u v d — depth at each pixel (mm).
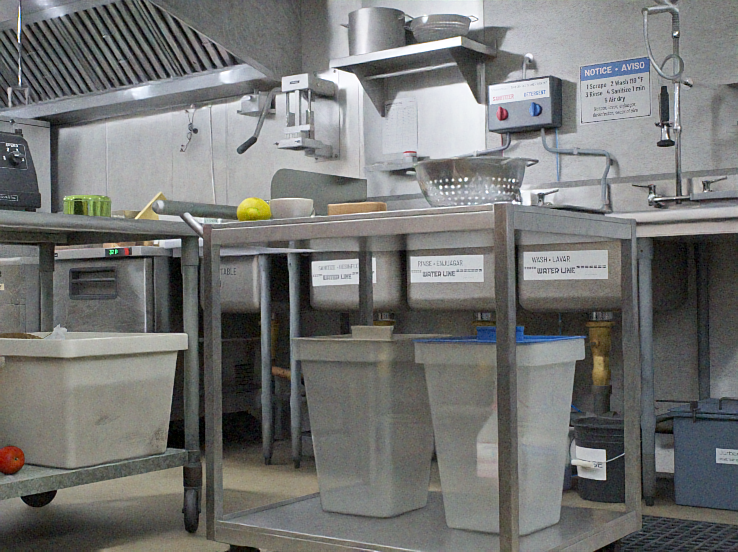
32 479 2740
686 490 3440
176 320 4728
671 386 4084
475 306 3863
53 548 2984
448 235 2137
